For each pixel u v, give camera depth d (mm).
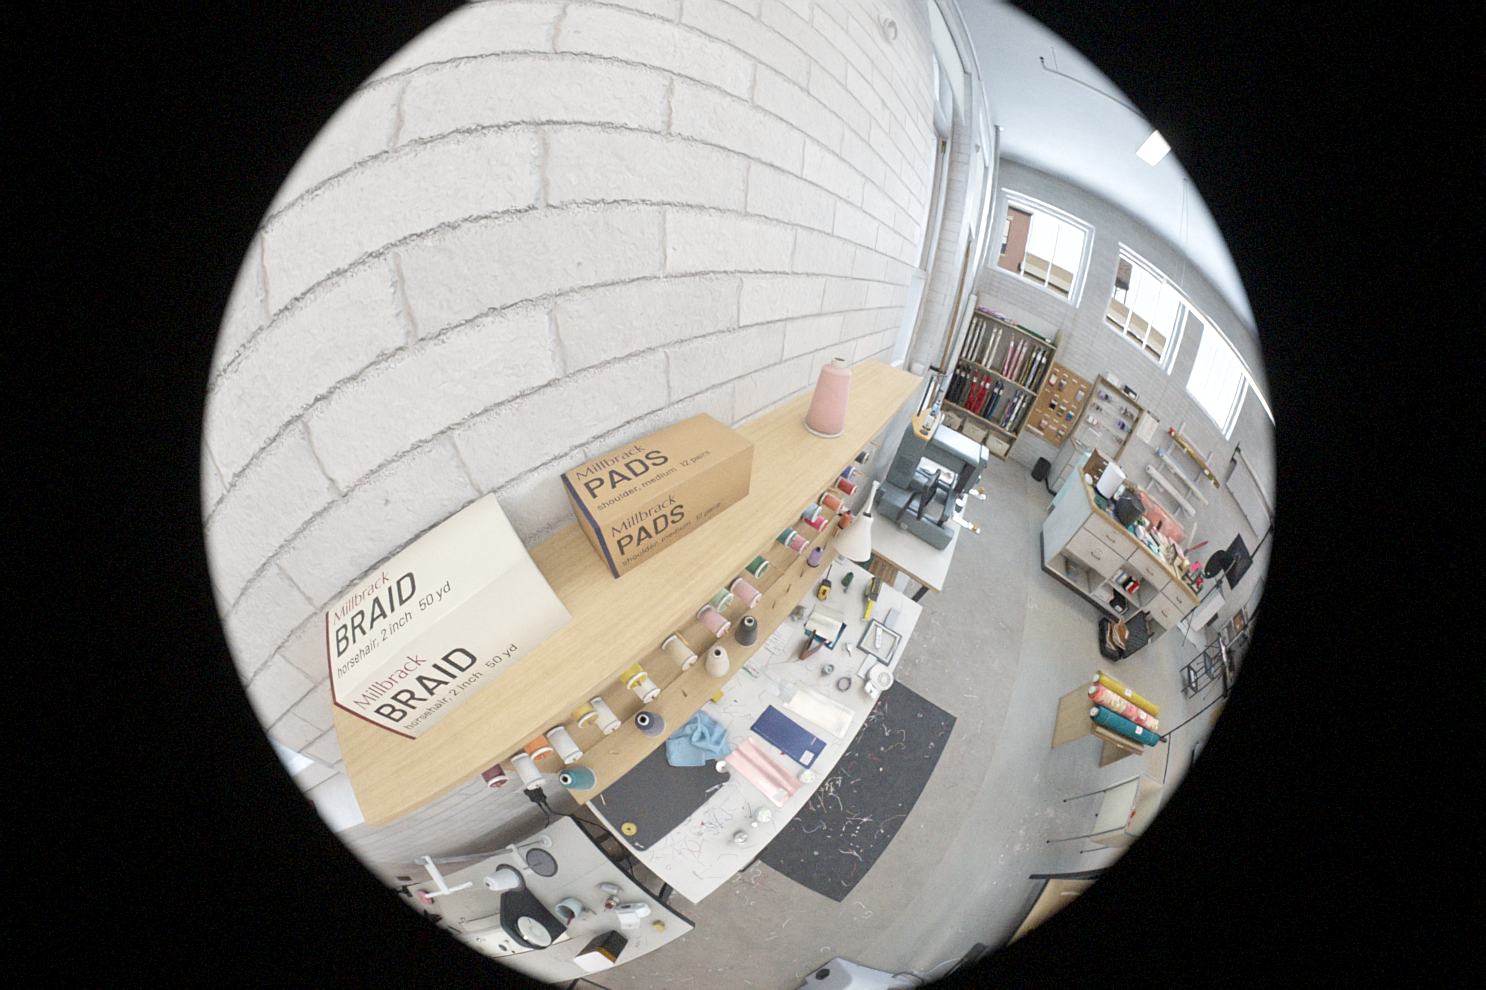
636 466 266
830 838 842
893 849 722
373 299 82
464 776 98
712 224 249
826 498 813
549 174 127
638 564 267
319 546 85
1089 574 1834
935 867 543
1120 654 1119
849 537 832
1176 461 1386
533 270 162
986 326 3199
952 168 979
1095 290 1768
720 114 172
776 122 211
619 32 62
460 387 161
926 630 1805
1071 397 2642
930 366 1927
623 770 476
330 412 81
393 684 88
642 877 627
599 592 243
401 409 129
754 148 220
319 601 82
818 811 977
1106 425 2330
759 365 423
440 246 103
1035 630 1660
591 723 300
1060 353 2557
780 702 868
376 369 103
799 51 144
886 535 1483
